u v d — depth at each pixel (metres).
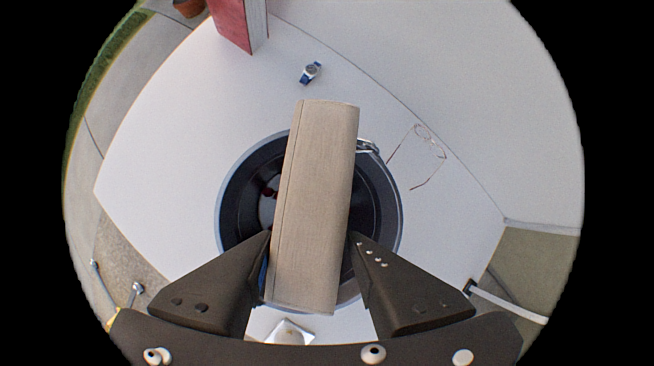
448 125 0.559
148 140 0.499
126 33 1.019
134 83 1.117
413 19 0.331
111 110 1.078
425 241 0.634
